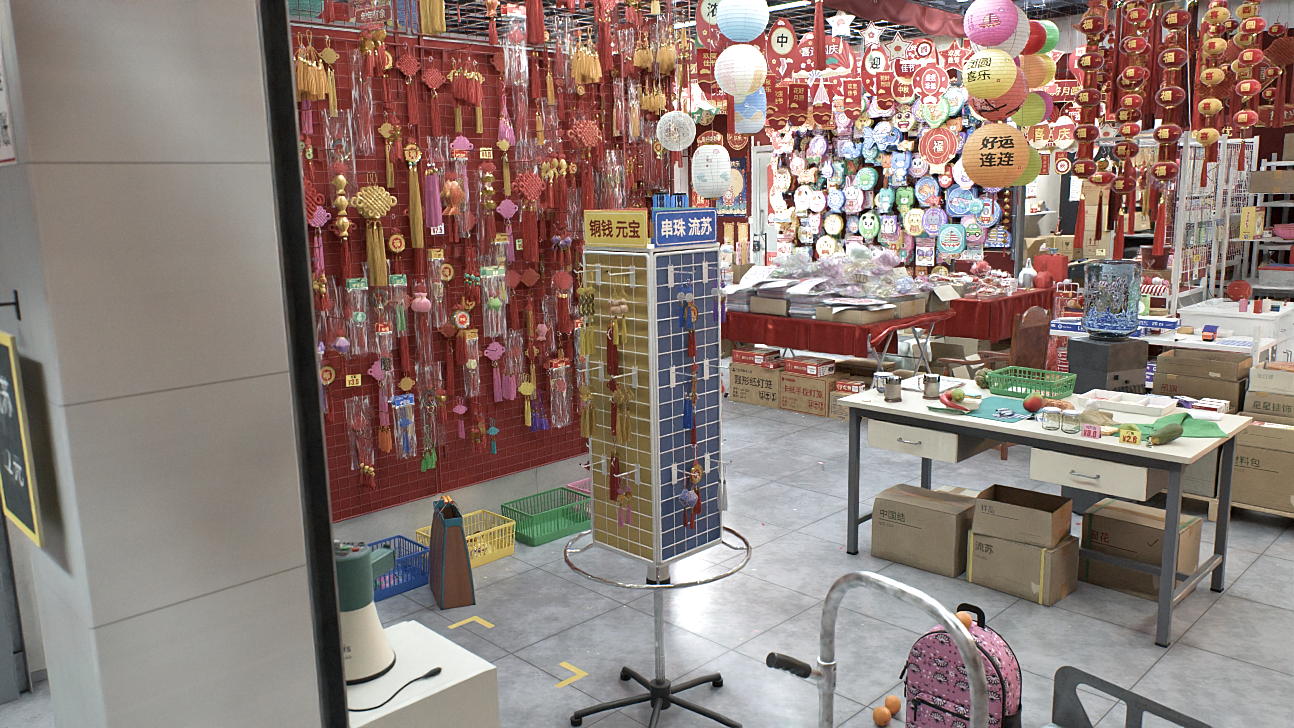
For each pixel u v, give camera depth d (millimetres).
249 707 1429
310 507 1525
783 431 6927
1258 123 8365
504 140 4703
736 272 9986
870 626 3859
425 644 1847
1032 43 6903
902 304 7203
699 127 12912
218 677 1391
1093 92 6067
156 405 1289
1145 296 6508
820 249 10043
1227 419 3958
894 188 9444
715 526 3095
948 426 4148
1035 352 6086
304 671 1485
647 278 2768
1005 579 4125
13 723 3286
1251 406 5017
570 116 4974
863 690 3375
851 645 3705
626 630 3873
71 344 1209
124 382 1258
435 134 4427
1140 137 6649
